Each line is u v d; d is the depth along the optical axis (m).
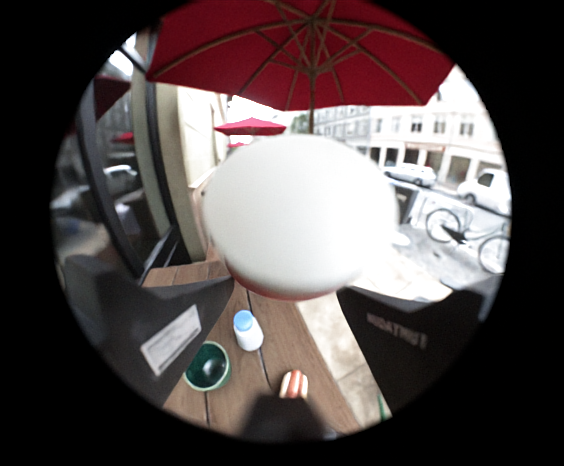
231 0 0.285
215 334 0.269
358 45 0.680
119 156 1.100
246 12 0.402
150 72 0.579
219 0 0.263
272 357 0.232
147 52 0.590
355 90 1.165
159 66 0.583
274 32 0.670
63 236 0.701
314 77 0.796
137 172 1.260
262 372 0.203
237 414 0.126
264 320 0.314
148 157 1.051
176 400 0.123
